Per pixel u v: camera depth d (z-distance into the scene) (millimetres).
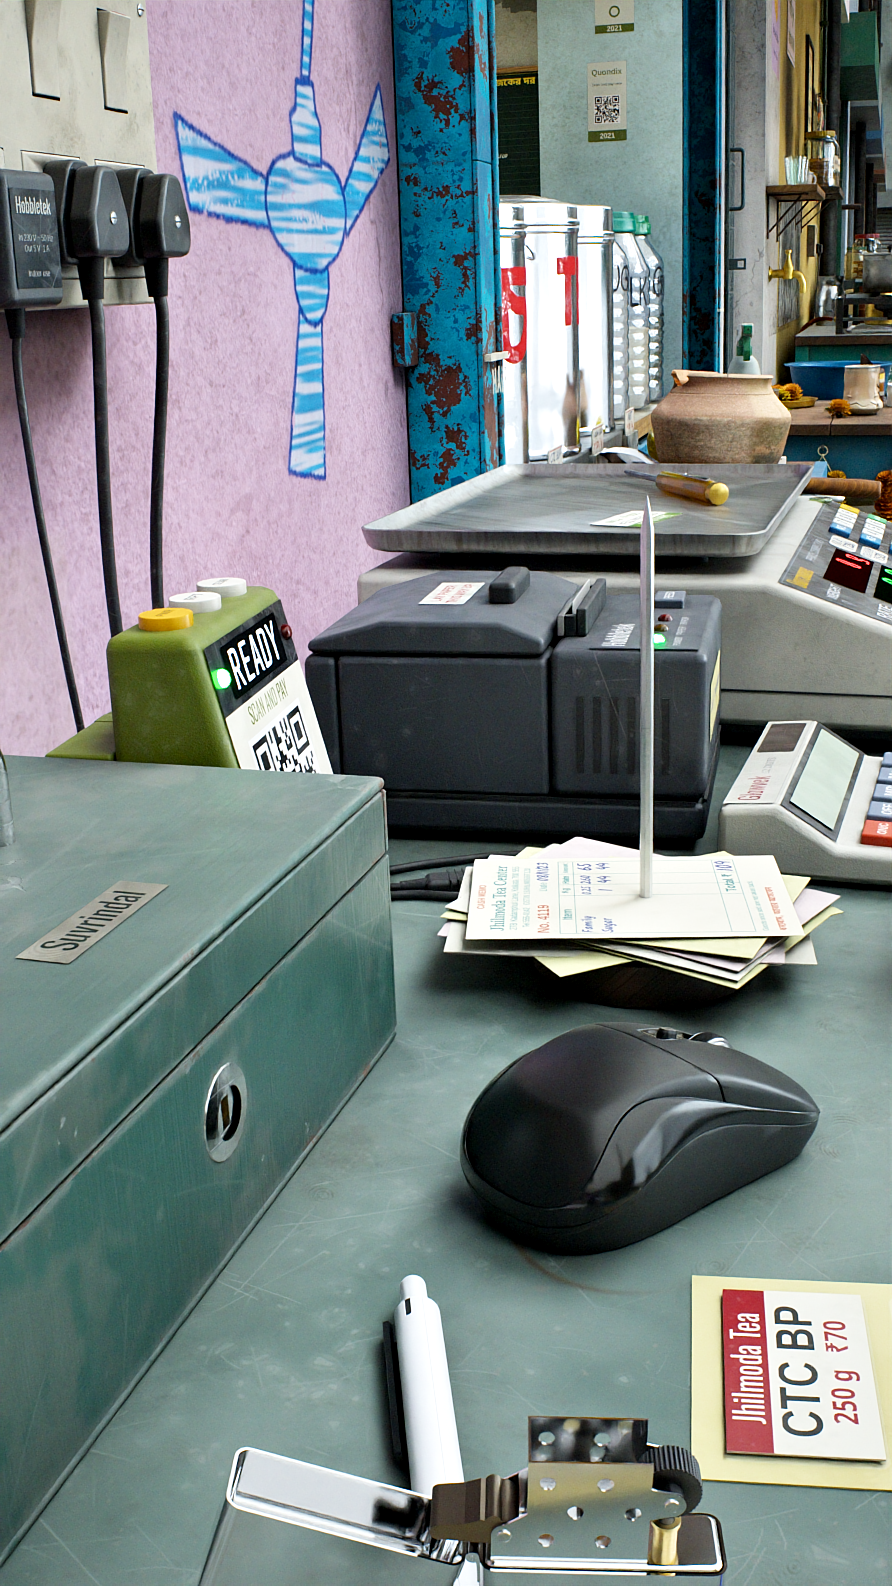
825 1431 321
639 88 2773
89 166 636
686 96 2757
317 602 1088
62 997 336
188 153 848
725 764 777
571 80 2800
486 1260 389
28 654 720
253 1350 358
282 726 558
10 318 599
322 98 1045
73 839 435
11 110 613
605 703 646
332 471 1103
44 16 625
